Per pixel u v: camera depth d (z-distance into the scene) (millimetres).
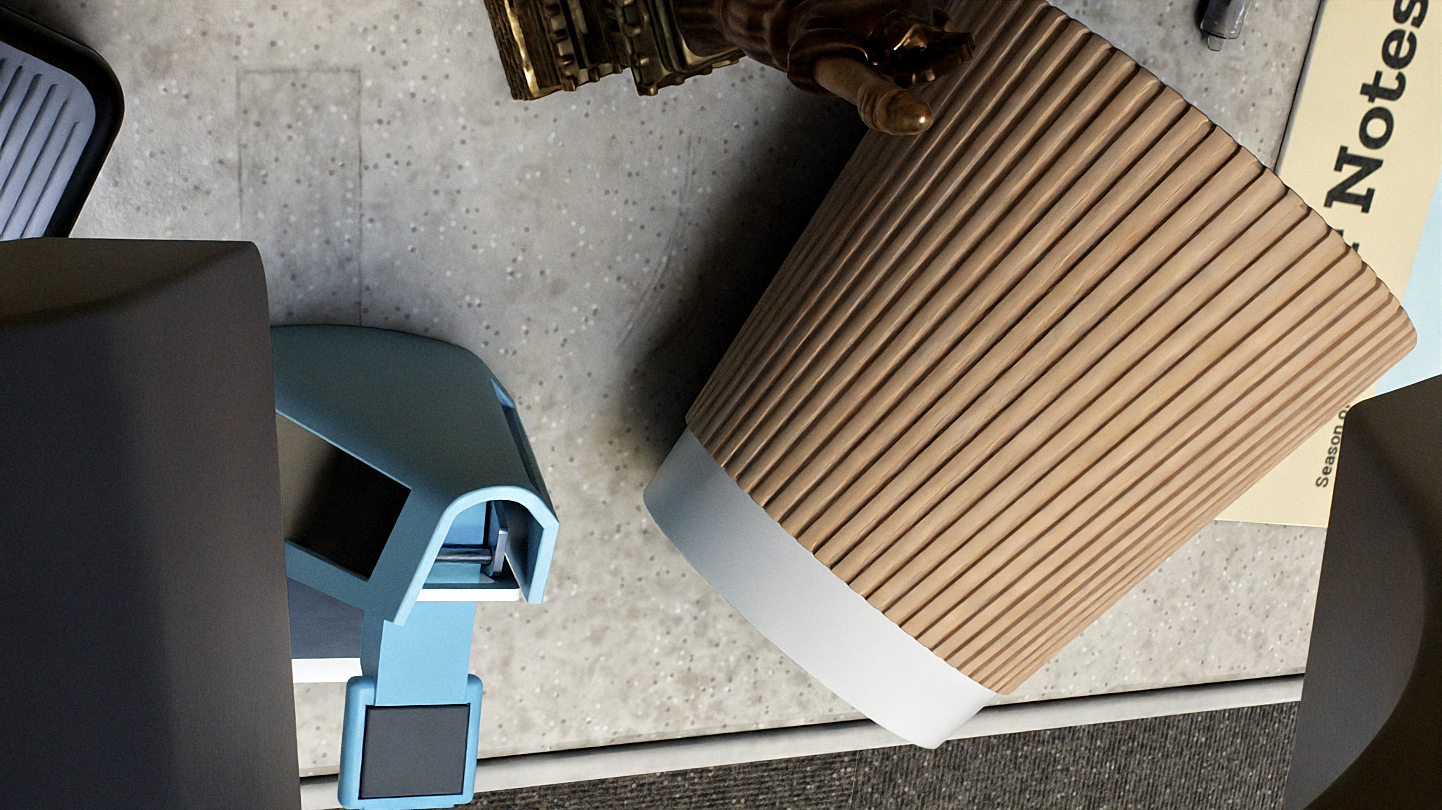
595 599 402
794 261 364
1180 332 325
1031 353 328
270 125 346
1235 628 482
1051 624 352
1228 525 471
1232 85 434
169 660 87
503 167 367
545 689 403
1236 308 326
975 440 332
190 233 345
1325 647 71
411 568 294
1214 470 342
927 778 1383
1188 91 429
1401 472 62
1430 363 482
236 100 342
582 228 377
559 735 408
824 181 397
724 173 387
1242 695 489
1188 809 1504
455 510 293
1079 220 325
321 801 388
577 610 401
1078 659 463
